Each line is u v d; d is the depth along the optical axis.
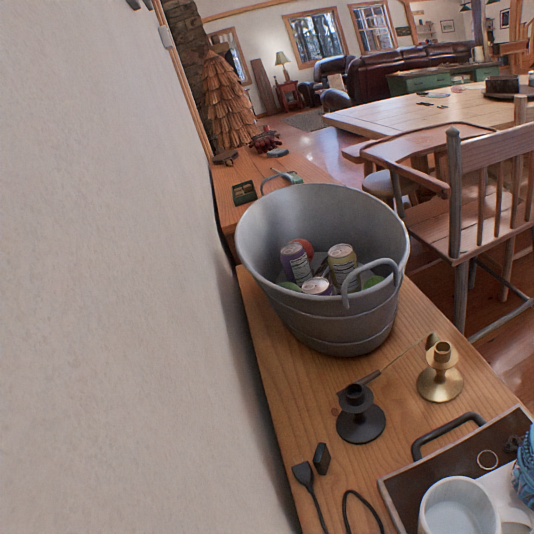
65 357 0.136
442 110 1.494
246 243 0.859
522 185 1.073
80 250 0.187
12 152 0.135
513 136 0.696
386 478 0.417
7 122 0.135
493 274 1.254
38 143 0.163
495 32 8.578
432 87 3.305
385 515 0.398
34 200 0.148
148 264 0.312
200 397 0.314
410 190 1.596
